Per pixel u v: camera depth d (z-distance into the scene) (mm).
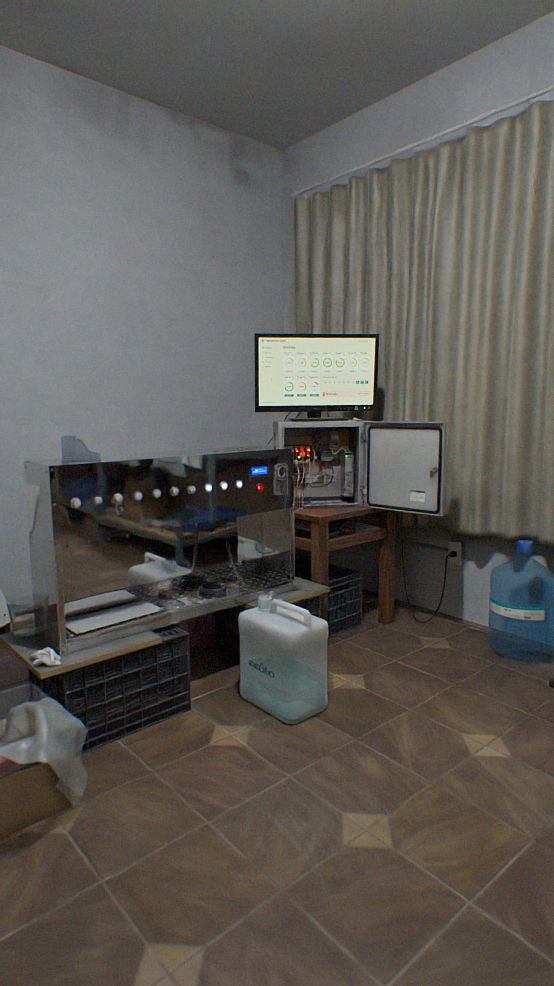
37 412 2843
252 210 3534
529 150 2418
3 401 2740
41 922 1278
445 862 1425
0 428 2744
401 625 2921
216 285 3423
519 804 1626
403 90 2964
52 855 1462
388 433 2655
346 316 3220
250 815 1588
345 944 1216
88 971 1169
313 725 2022
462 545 2931
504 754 1857
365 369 2797
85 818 1587
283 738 1946
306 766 1799
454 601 3026
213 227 3372
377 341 2778
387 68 2785
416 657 2553
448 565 3031
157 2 2327
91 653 1885
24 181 2709
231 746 1904
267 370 2730
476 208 2627
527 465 2581
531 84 2506
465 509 2798
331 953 1197
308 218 3420
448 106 2792
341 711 2112
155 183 3119
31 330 2789
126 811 1611
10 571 2838
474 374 2711
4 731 1683
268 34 2524
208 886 1361
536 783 1715
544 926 1258
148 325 3172
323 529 2564
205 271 3367
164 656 2225
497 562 2825
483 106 2666
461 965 1173
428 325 2837
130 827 1550
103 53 2651
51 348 2856
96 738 1902
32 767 1551
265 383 2741
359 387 2810
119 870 1411
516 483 2587
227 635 2692
